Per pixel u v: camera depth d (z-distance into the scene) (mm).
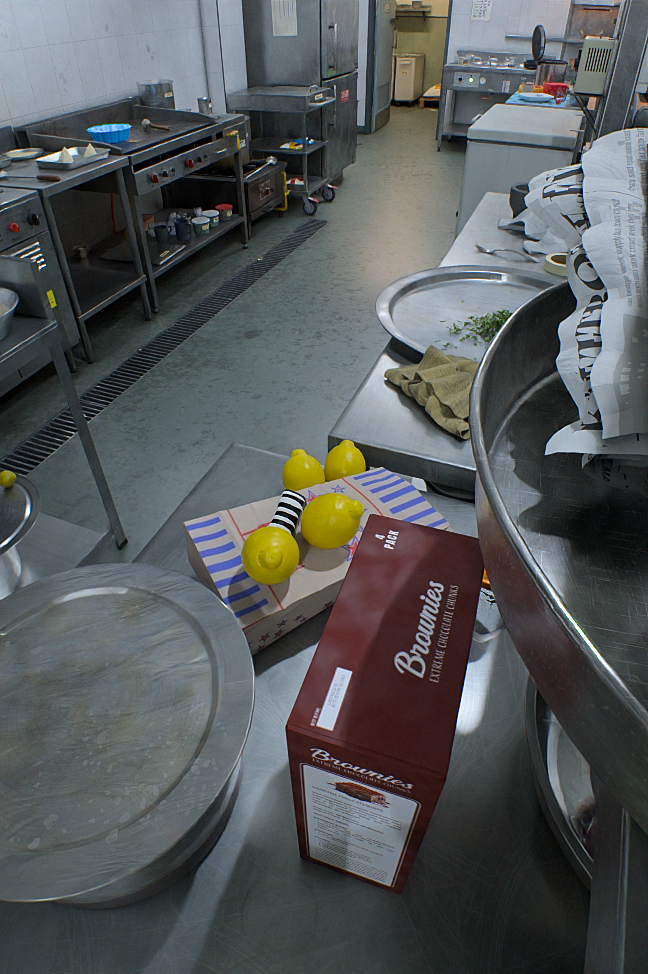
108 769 450
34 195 2299
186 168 3177
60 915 496
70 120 3101
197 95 4249
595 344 338
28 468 2333
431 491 1725
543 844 538
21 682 507
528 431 400
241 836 548
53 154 2669
